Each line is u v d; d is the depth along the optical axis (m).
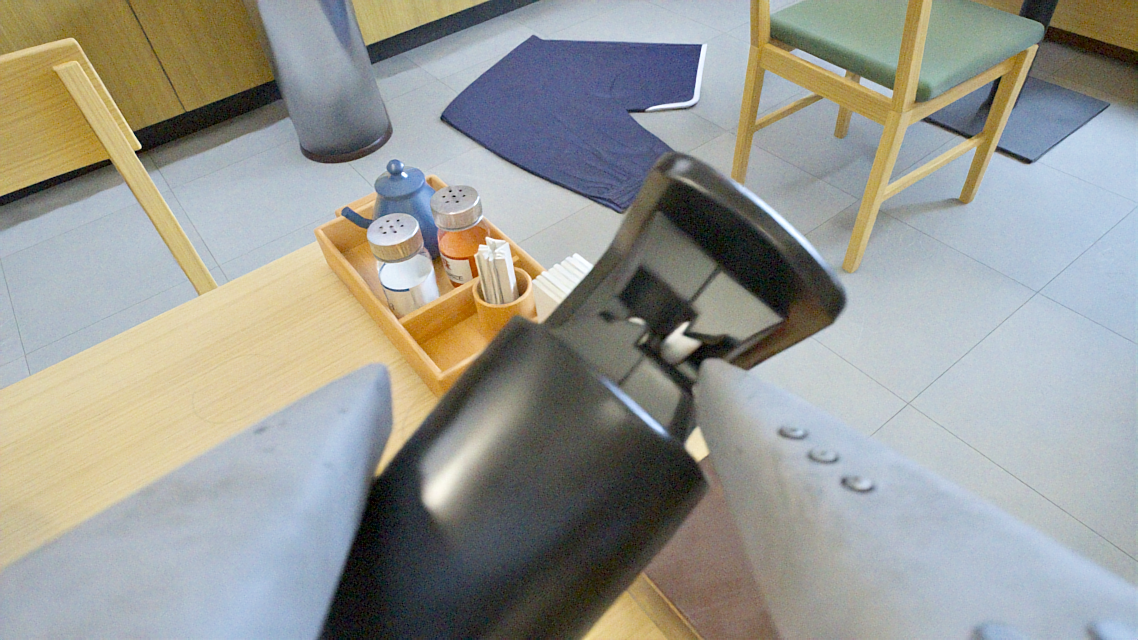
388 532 0.121
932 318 1.483
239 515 0.089
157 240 1.889
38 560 0.081
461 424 0.126
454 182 1.970
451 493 0.121
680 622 0.350
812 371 1.410
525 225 1.810
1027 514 1.168
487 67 2.439
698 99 2.152
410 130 2.185
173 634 0.070
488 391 0.128
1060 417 1.292
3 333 1.678
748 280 0.154
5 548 0.457
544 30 2.610
